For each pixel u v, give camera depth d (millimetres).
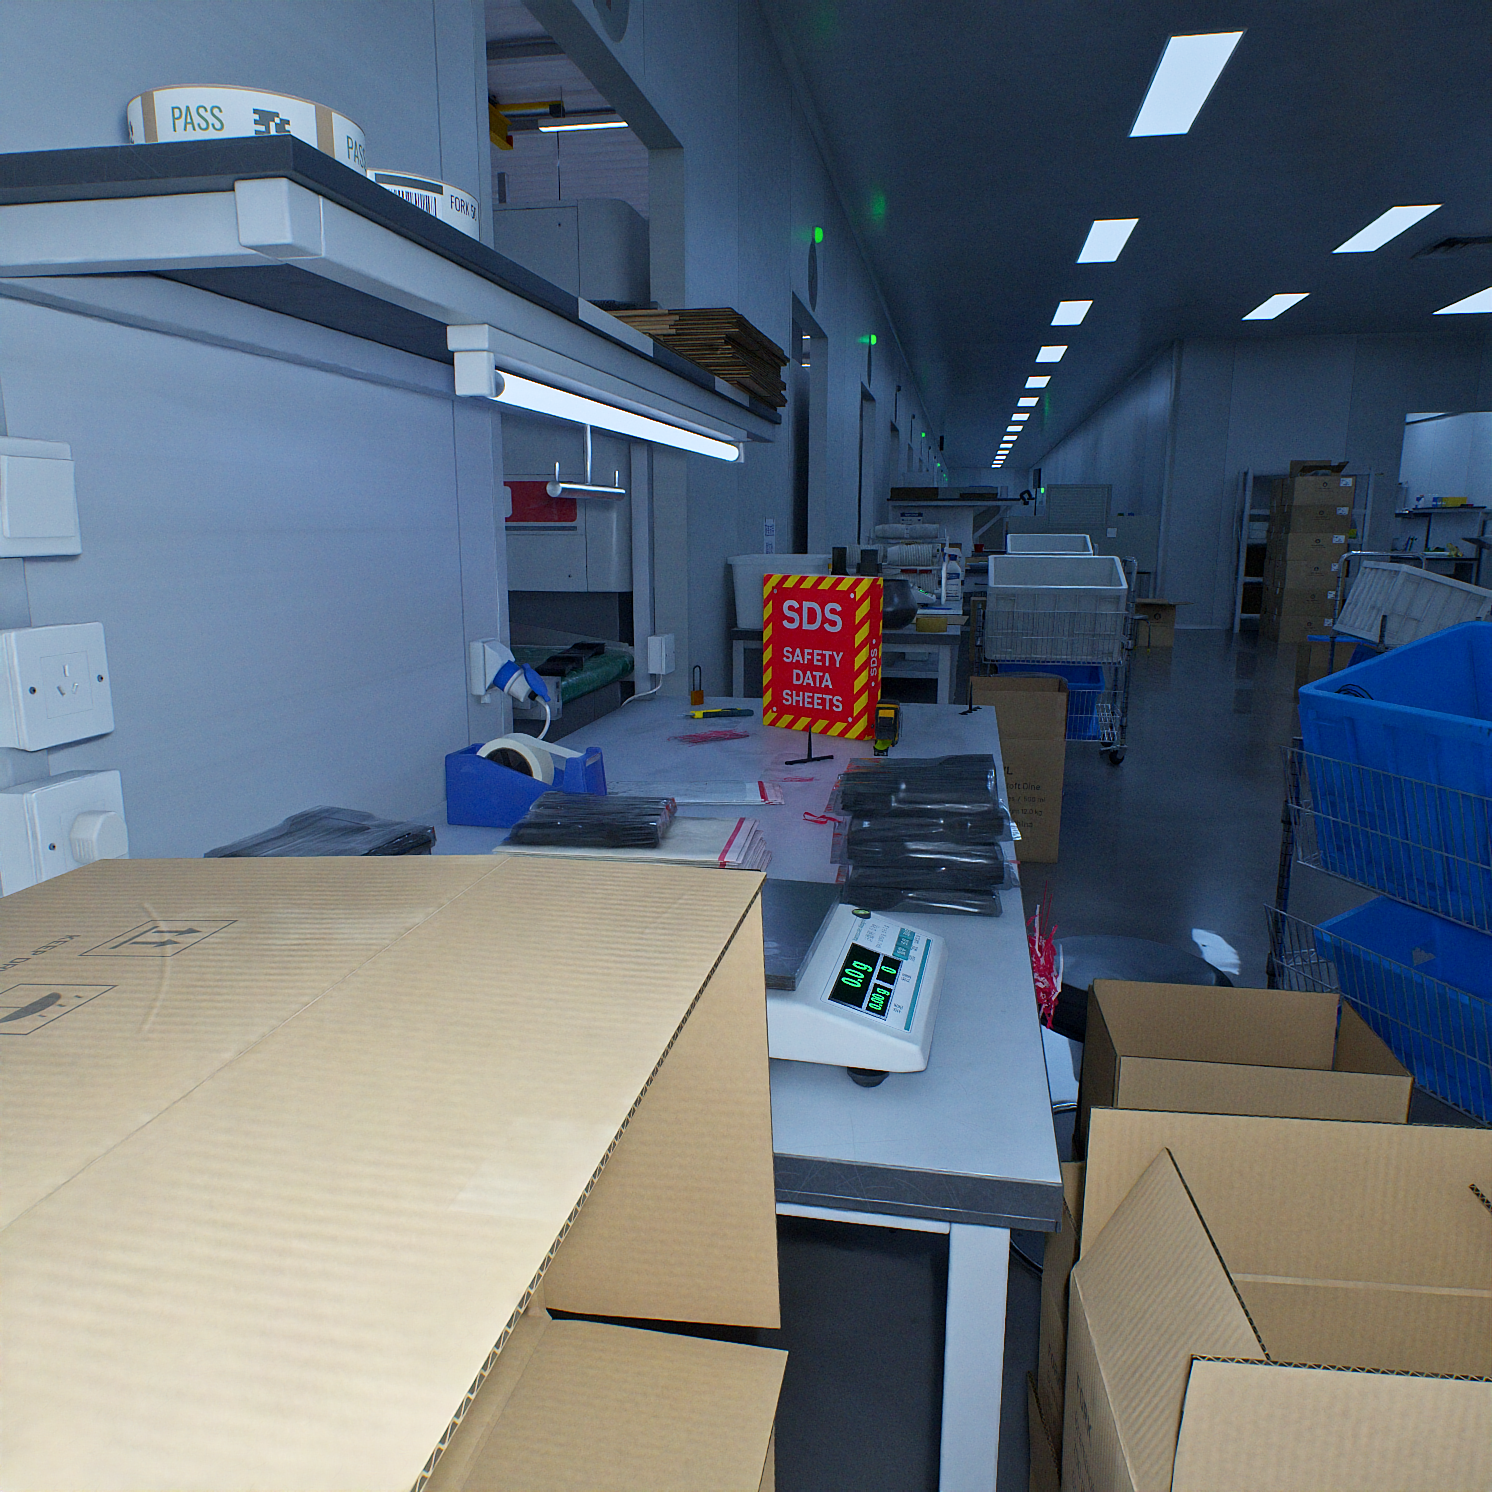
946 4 4308
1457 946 2380
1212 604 12623
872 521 10092
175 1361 234
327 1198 291
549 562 3677
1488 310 10415
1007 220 7391
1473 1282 745
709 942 466
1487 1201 710
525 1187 295
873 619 2153
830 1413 1510
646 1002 408
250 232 732
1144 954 1830
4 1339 240
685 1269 618
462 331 1028
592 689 2436
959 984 1034
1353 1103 1279
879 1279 1777
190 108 740
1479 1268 742
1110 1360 674
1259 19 4432
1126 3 4297
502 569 2088
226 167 716
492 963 444
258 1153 311
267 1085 348
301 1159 308
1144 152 6027
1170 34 4548
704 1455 543
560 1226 278
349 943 468
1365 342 11828
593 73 2696
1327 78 5019
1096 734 5582
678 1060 593
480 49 1910
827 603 2193
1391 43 4651
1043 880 3758
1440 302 10114
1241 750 5908
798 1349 1627
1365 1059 1398
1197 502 12445
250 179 726
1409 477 16202
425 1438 214
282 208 724
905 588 3969
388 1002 408
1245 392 12137
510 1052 370
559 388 1870
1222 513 12418
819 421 6658
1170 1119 748
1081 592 5357
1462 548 14120
